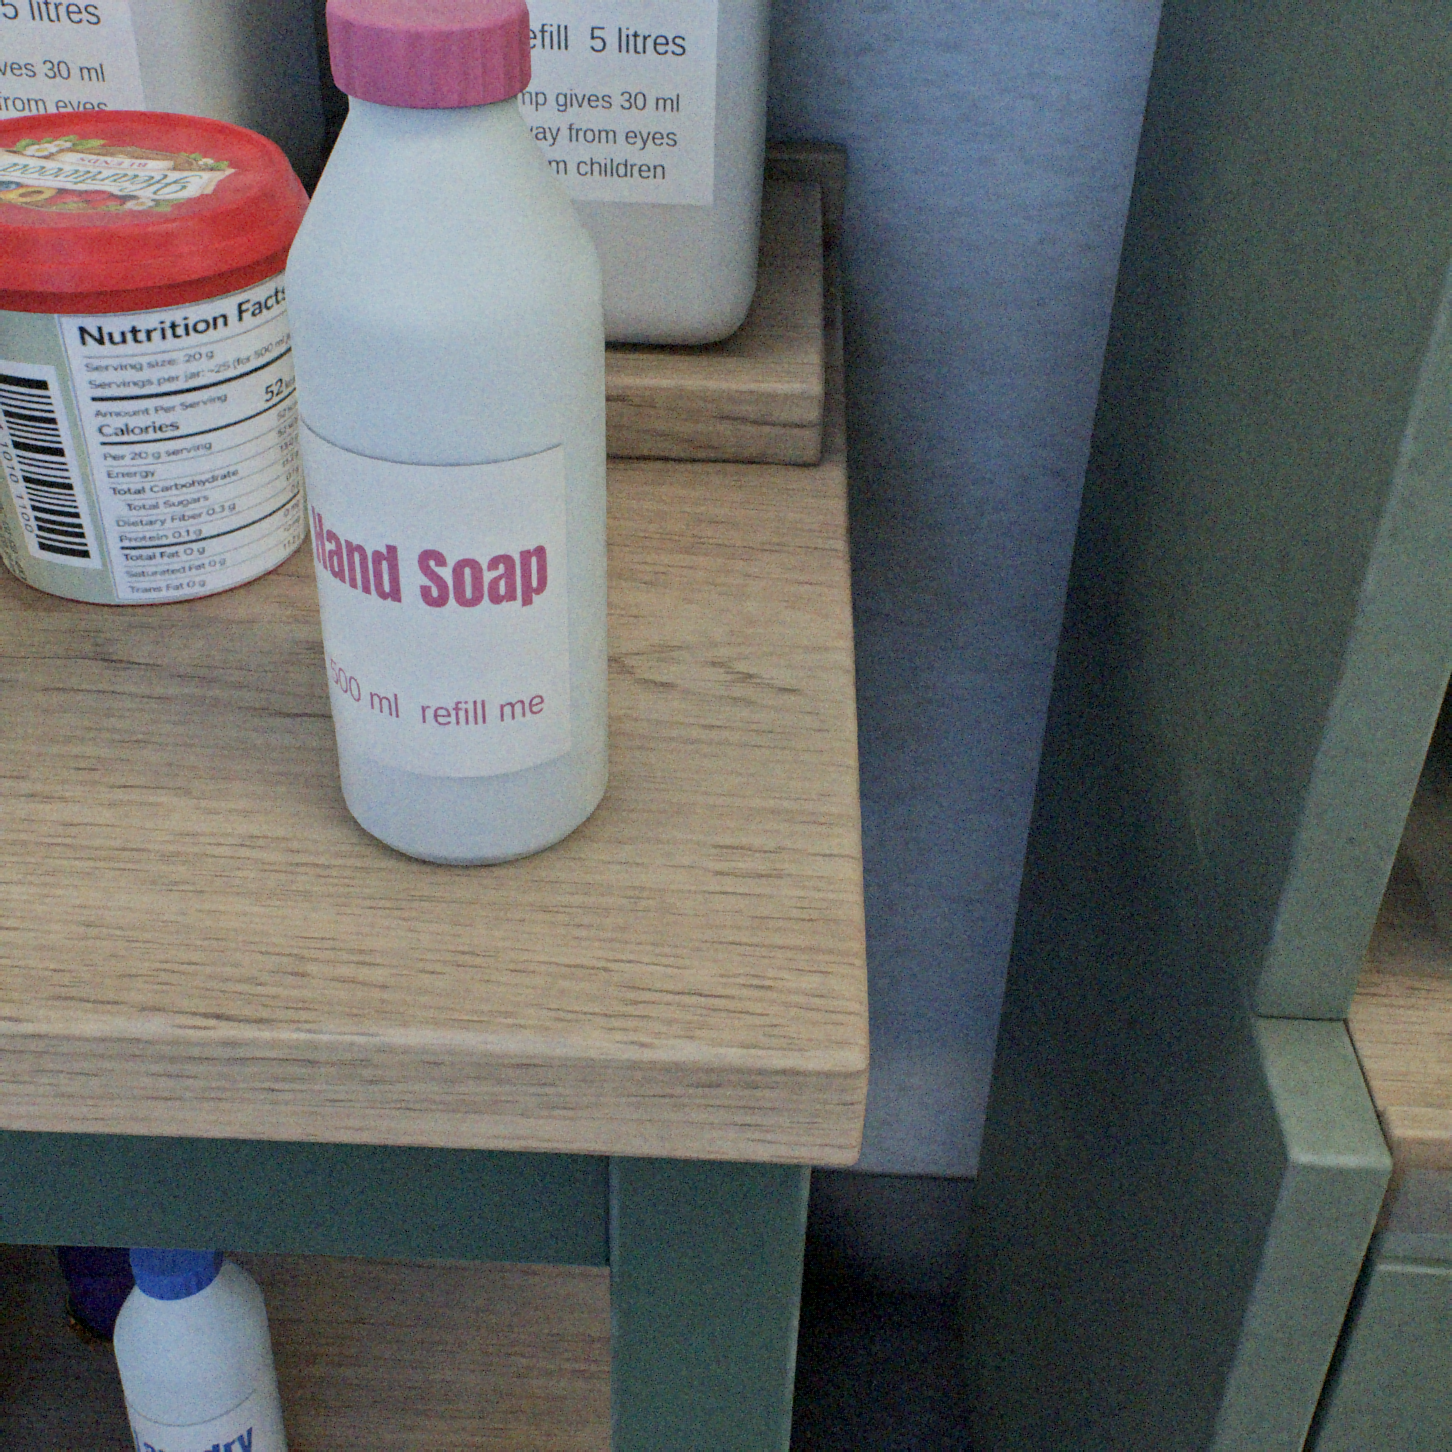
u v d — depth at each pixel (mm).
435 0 365
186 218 487
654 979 419
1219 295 641
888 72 790
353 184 369
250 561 554
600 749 456
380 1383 1005
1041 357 860
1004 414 876
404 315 368
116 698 506
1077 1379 810
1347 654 487
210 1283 838
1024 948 1008
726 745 496
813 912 440
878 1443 1142
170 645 529
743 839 462
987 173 813
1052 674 958
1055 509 904
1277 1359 563
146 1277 824
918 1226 1195
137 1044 405
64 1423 983
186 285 490
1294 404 544
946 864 1032
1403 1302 545
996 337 855
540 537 402
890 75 791
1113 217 821
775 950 428
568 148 589
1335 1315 550
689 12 564
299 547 578
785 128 805
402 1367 1013
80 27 575
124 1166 472
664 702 512
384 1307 1045
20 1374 1006
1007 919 1053
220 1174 472
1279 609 548
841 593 565
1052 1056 904
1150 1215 682
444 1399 998
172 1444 865
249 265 502
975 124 801
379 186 366
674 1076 405
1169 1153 656
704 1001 413
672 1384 497
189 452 520
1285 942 542
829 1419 1155
